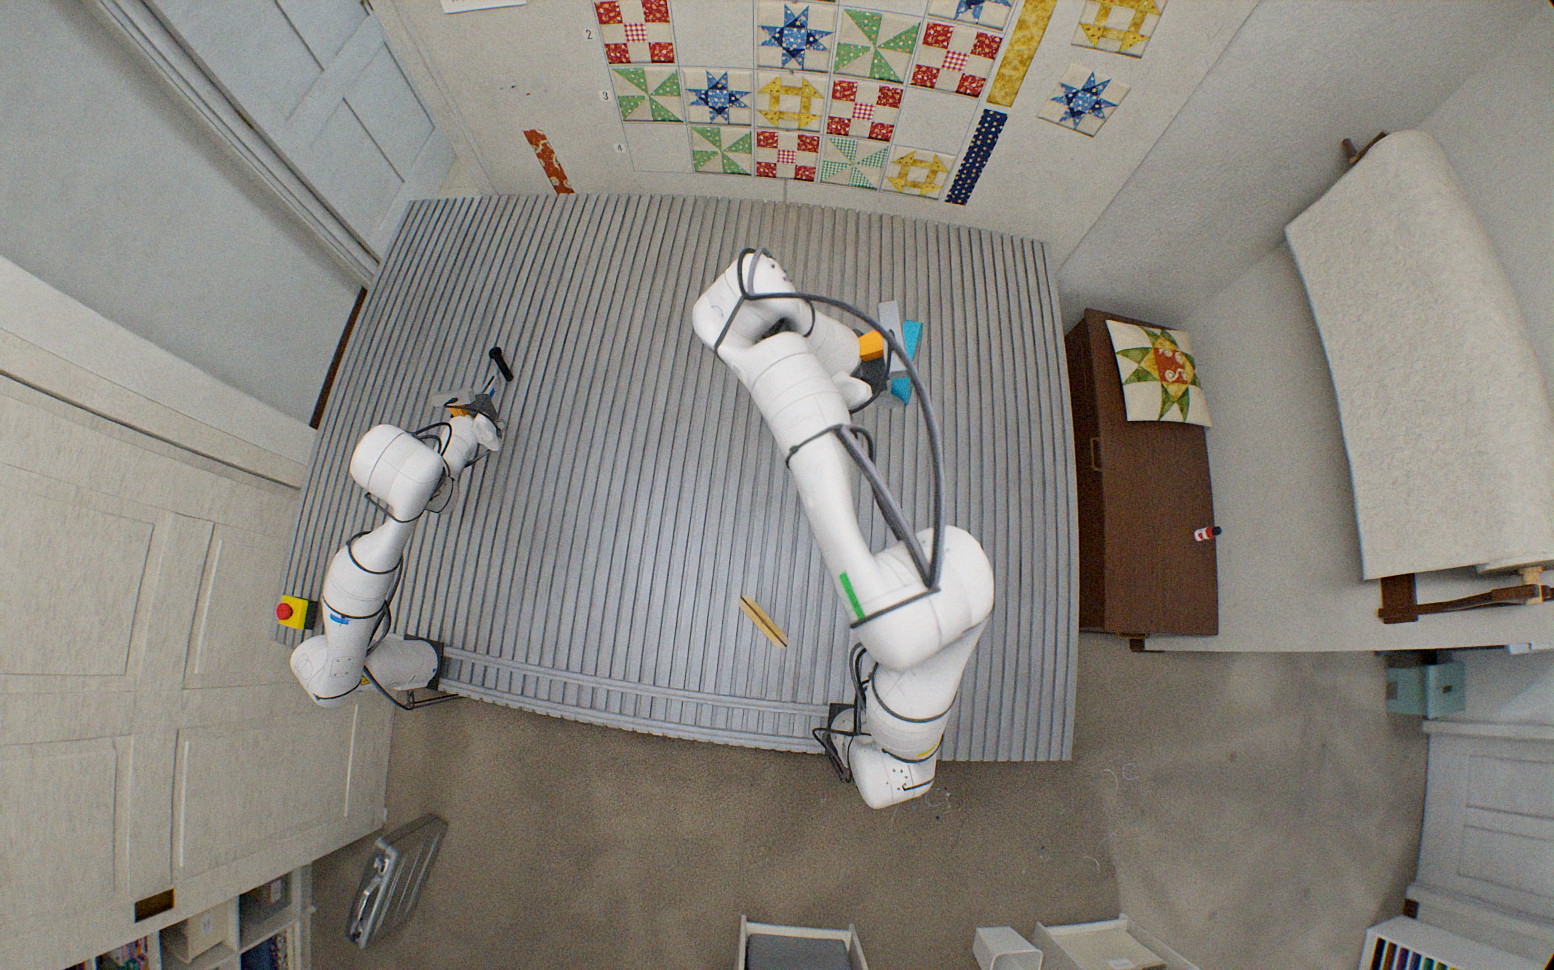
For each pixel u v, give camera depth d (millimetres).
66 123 686
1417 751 1588
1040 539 1080
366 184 1879
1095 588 1446
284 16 1188
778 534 1096
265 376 1669
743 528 1087
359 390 1173
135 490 741
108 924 529
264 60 1188
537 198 1334
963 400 1163
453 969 1458
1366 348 751
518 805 1652
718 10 911
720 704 977
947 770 1695
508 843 1612
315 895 1499
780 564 1068
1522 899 815
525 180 1453
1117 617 1348
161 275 1139
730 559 1080
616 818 1650
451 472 945
